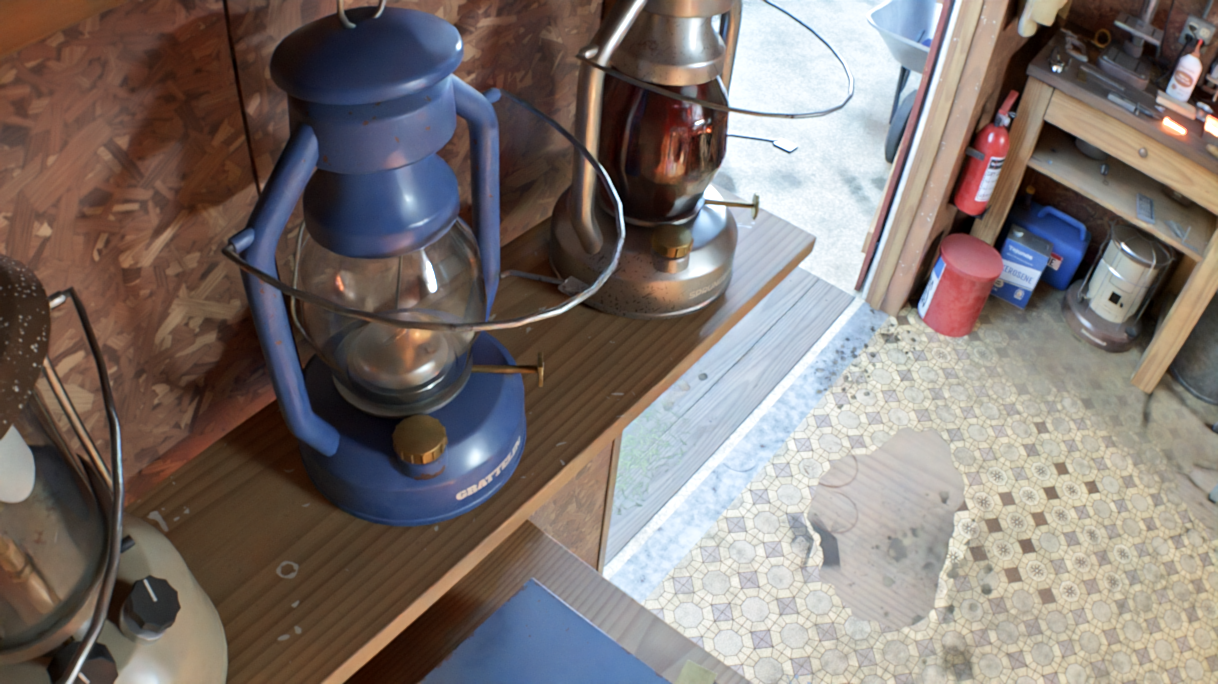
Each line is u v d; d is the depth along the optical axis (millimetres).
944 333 2707
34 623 296
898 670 1858
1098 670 1843
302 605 460
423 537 501
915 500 2226
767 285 694
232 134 459
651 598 1975
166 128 418
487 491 517
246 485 515
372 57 338
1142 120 2110
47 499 341
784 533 2129
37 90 340
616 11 502
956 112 2221
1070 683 1820
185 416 534
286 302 565
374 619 459
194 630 381
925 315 2736
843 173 3365
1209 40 2274
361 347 489
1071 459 2354
